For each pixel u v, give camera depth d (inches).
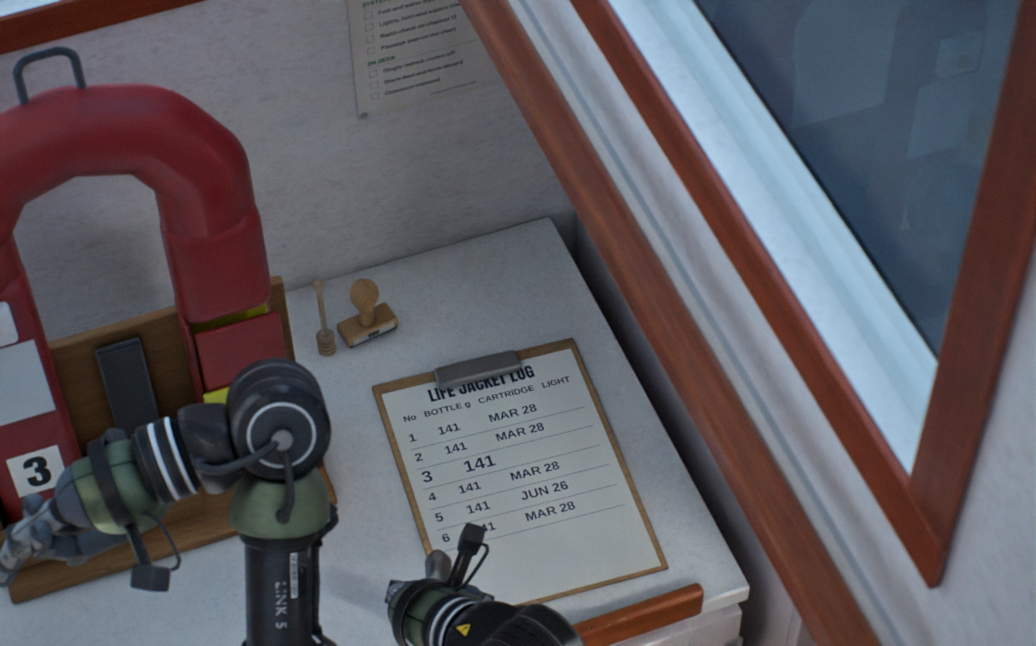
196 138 62.95
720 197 44.52
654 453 77.90
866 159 51.81
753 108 46.31
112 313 81.17
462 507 76.08
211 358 70.19
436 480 76.96
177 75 73.11
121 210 77.10
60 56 70.39
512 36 52.50
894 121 52.75
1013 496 34.82
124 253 78.89
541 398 79.55
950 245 49.70
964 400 35.07
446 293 83.72
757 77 54.00
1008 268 31.99
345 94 76.98
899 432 39.88
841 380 40.82
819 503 44.73
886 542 41.40
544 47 55.87
